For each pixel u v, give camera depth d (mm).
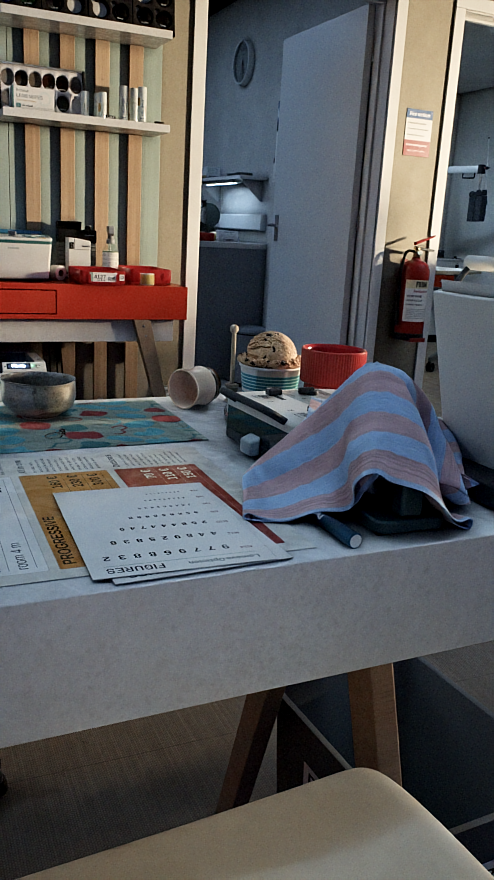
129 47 3060
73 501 684
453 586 669
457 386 792
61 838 1293
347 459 663
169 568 562
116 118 3123
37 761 1472
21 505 674
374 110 3703
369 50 3695
